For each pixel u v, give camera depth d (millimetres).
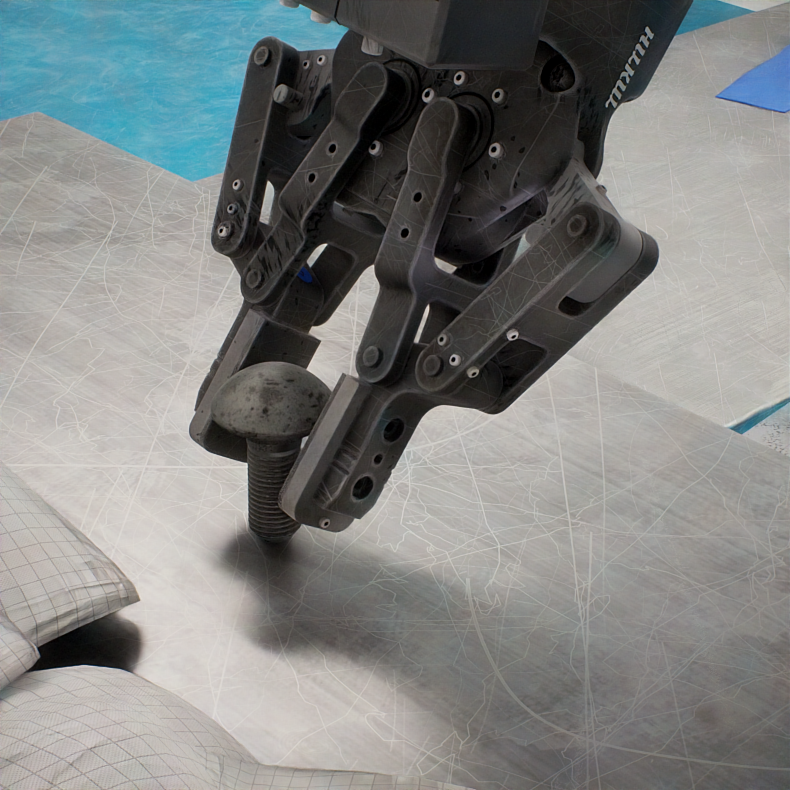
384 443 483
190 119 3242
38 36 3606
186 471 542
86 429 561
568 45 456
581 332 467
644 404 582
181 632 474
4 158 744
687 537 517
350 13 408
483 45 399
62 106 3282
